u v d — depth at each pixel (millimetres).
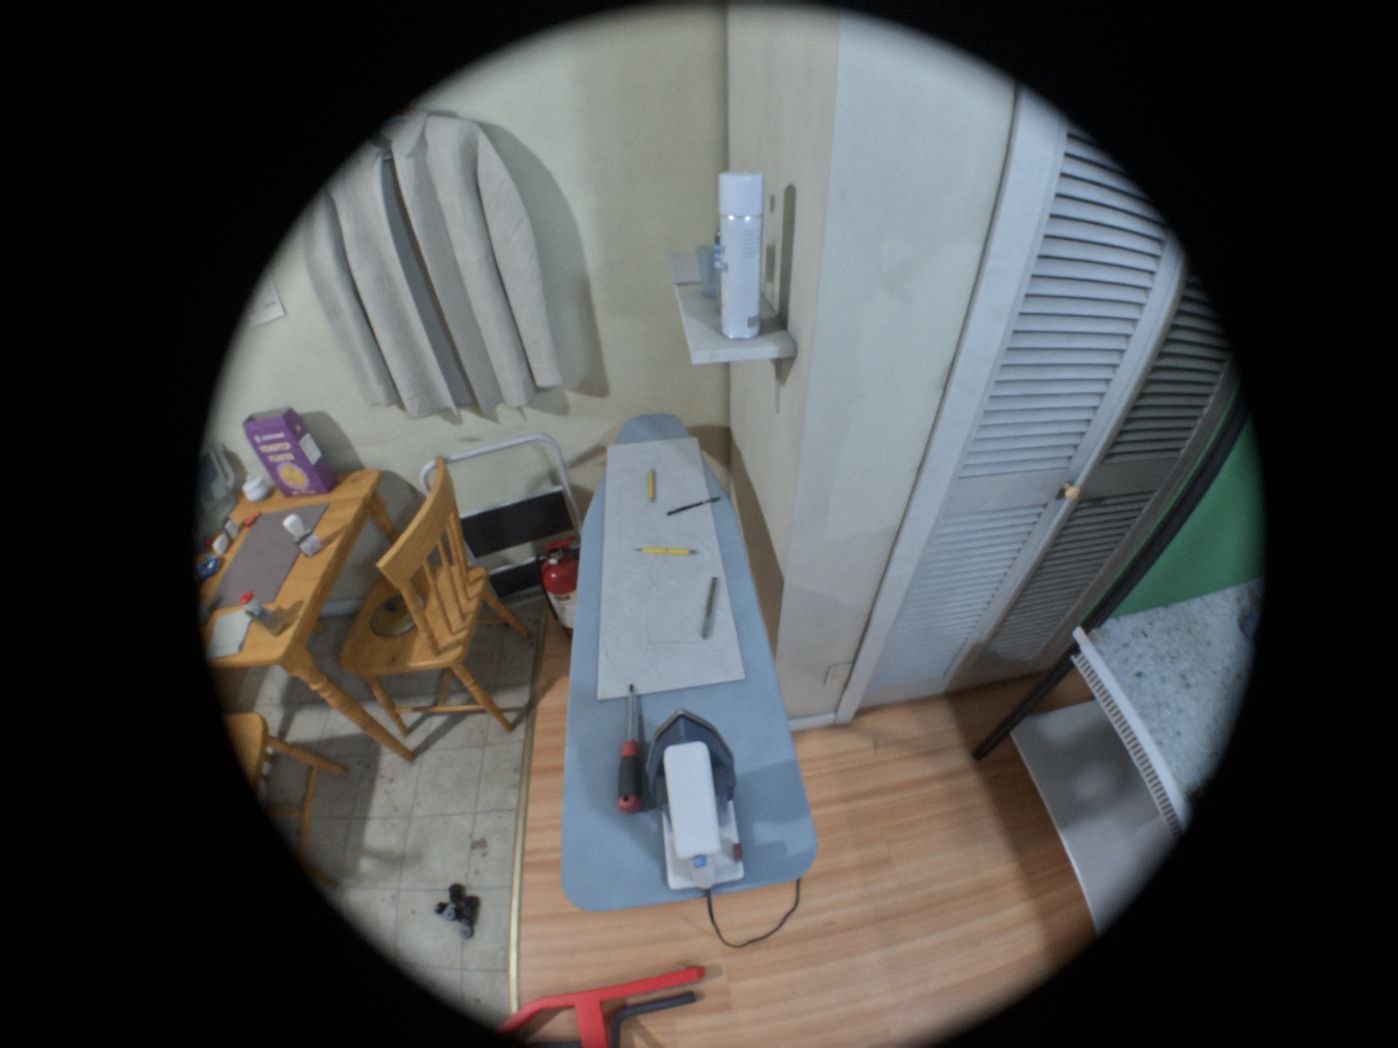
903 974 1097
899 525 961
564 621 1776
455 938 1140
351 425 1381
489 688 1716
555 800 1440
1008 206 542
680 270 1026
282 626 1004
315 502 1351
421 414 1321
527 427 1508
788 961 1136
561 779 1488
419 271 1105
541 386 1331
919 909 1213
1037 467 944
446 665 1304
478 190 1010
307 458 1282
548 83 900
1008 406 823
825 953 1147
